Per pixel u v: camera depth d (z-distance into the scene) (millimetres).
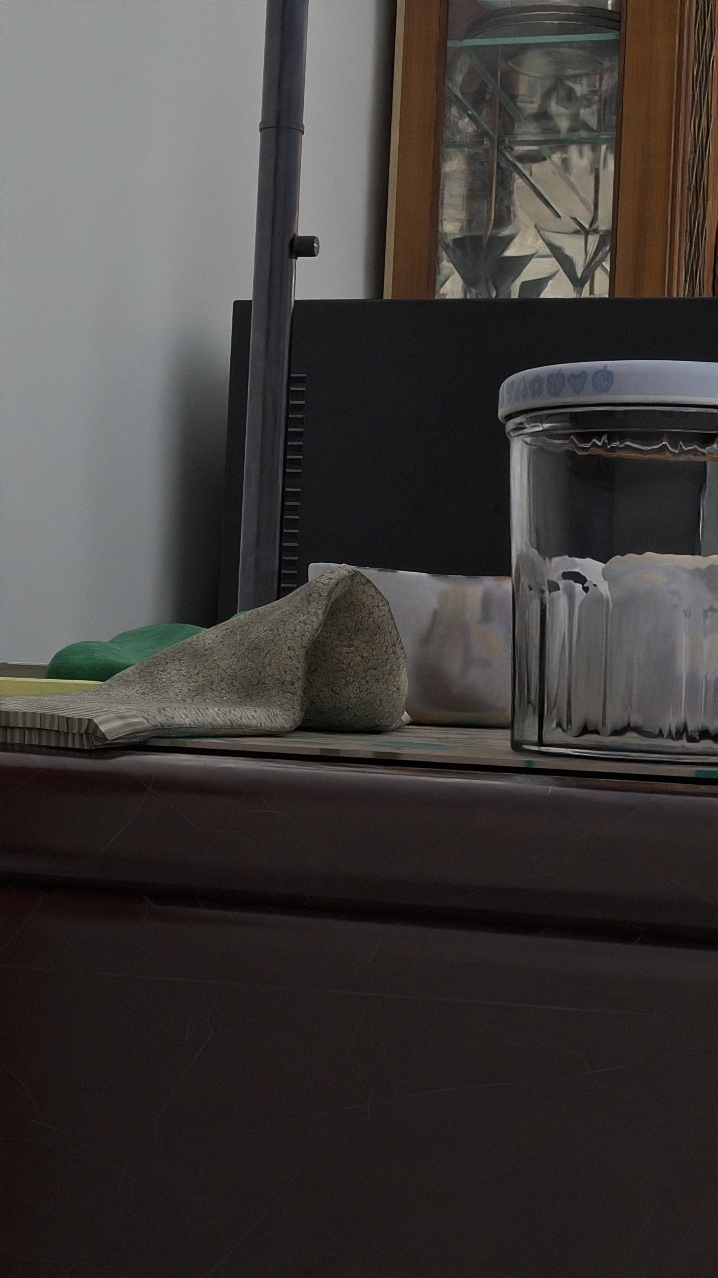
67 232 1747
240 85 2127
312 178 2361
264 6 2187
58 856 472
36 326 1697
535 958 440
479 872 443
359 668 605
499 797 446
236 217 2131
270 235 1615
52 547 1743
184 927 463
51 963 471
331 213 2433
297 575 1901
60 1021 470
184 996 461
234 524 1921
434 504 1866
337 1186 450
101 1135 466
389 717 620
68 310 1755
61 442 1752
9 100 1636
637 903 434
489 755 497
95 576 1829
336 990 451
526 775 454
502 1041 441
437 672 747
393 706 616
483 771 483
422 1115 445
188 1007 461
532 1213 438
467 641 745
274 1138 454
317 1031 452
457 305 1866
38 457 1711
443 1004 445
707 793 438
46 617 1737
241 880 460
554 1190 436
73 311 1764
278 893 459
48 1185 469
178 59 1966
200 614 2078
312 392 1903
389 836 449
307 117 2335
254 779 462
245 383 1922
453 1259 442
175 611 2013
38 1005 472
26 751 484
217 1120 458
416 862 447
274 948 456
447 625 743
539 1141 438
